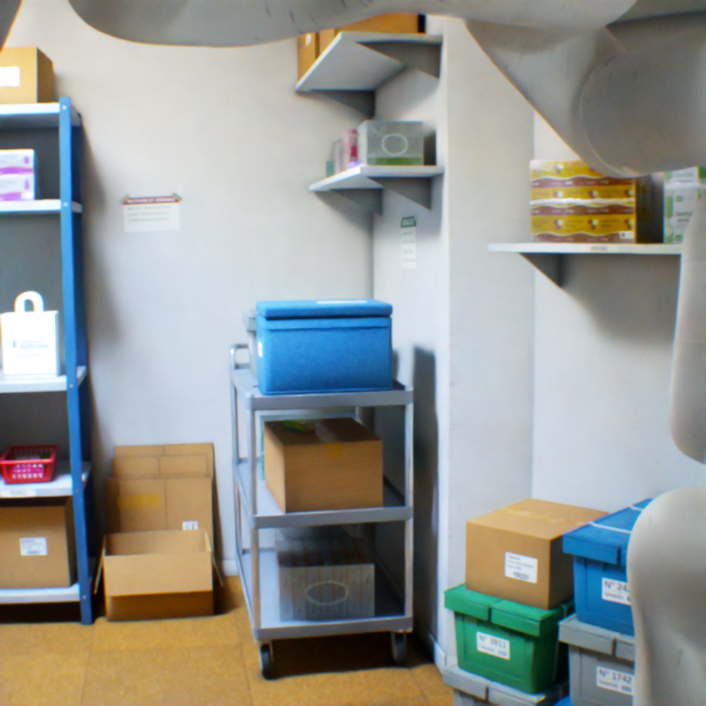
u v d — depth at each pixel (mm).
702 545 581
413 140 2867
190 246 3724
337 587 3023
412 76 3137
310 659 3081
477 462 2843
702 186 2137
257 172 3739
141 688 2857
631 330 2538
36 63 3198
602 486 2637
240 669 3004
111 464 3756
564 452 2717
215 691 2846
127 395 3740
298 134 3751
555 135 2648
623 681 2152
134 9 507
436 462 3003
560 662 2393
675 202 2191
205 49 3654
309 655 3112
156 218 3689
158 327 3735
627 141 609
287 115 3736
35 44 3538
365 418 3916
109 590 3336
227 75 3679
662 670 603
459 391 2837
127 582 3353
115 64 3600
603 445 2626
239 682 2910
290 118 3739
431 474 3065
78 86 3585
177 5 527
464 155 2759
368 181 3197
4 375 3311
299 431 3091
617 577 2151
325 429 3128
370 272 3858
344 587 3025
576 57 644
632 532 636
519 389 2786
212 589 3409
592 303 2615
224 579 3843
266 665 2910
